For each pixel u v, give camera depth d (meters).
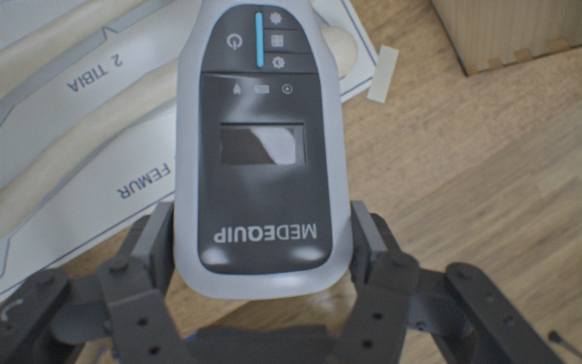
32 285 0.102
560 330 1.338
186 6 0.364
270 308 1.230
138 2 0.329
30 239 0.371
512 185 1.265
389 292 0.099
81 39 0.327
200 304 0.393
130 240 0.132
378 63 0.385
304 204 0.142
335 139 0.151
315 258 0.138
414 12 0.384
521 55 0.302
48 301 0.097
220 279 0.133
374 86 0.386
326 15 0.376
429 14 0.386
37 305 0.096
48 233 0.372
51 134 0.363
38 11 0.351
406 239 1.249
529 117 0.406
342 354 0.080
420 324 0.117
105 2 0.315
